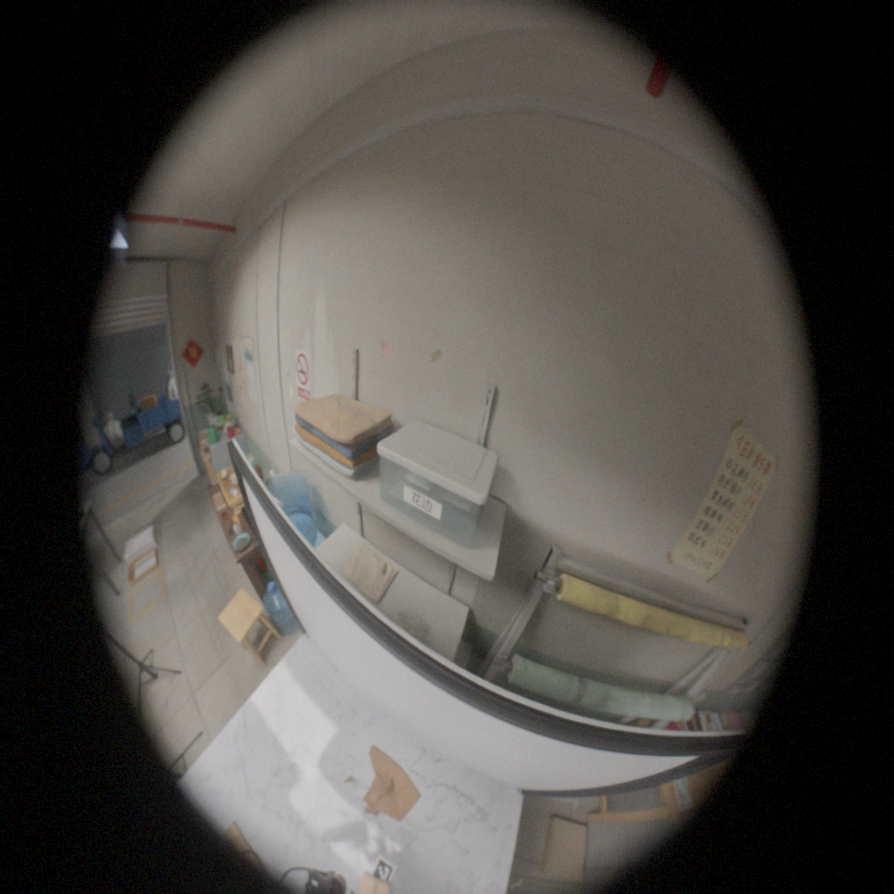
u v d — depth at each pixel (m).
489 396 0.522
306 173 0.494
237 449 0.380
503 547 0.658
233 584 1.278
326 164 0.456
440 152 0.362
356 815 0.310
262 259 0.786
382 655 0.277
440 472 0.399
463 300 0.485
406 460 0.412
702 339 0.248
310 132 0.433
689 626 0.328
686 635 0.325
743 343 0.180
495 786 0.462
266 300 0.856
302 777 0.342
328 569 0.249
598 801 0.522
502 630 0.793
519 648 0.792
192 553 1.210
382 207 0.473
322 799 0.312
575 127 0.222
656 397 0.347
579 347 0.406
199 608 0.925
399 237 0.489
